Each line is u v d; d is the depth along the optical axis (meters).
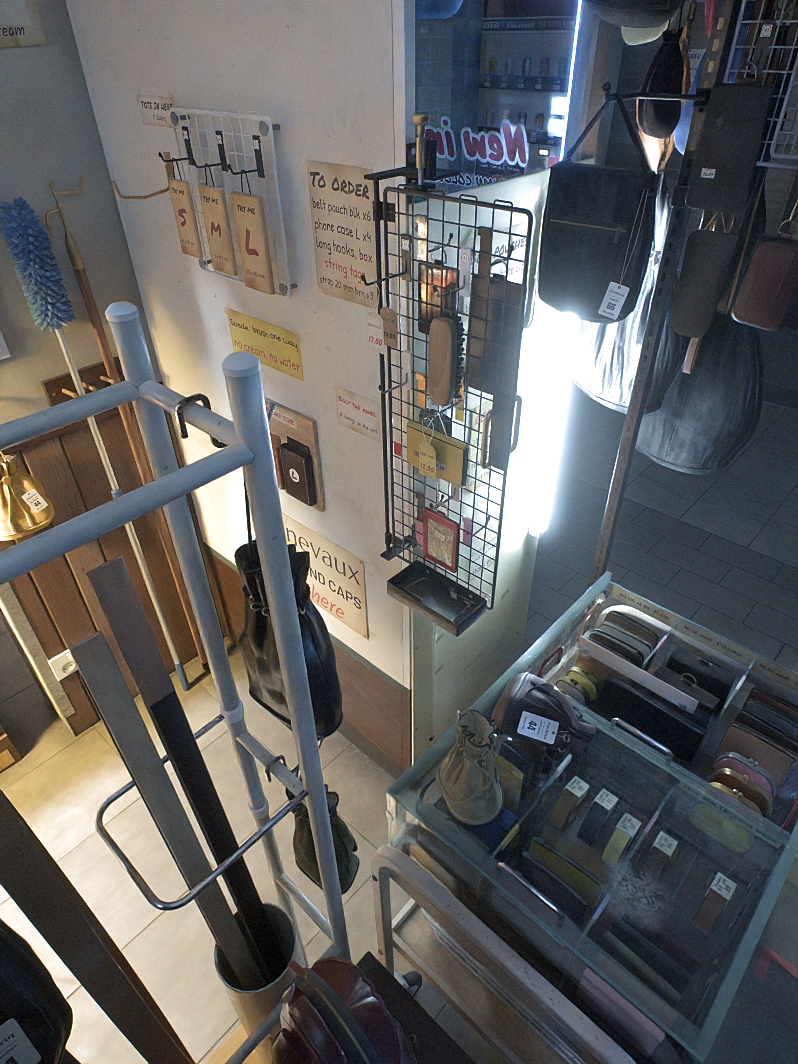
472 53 2.132
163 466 0.578
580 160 1.249
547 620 2.486
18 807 1.919
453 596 1.169
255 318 1.354
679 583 2.637
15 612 1.773
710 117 0.966
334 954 0.971
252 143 1.082
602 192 1.047
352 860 0.964
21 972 0.413
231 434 0.463
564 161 1.070
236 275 1.225
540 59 4.980
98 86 1.355
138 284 1.631
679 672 1.267
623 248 1.066
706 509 3.033
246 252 1.163
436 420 1.065
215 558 2.135
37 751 2.067
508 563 1.760
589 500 3.105
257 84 1.052
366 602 1.591
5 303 1.455
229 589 2.179
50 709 2.194
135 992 0.754
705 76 0.971
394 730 1.817
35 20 1.289
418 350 1.110
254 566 0.657
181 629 2.258
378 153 0.954
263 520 0.486
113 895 1.719
